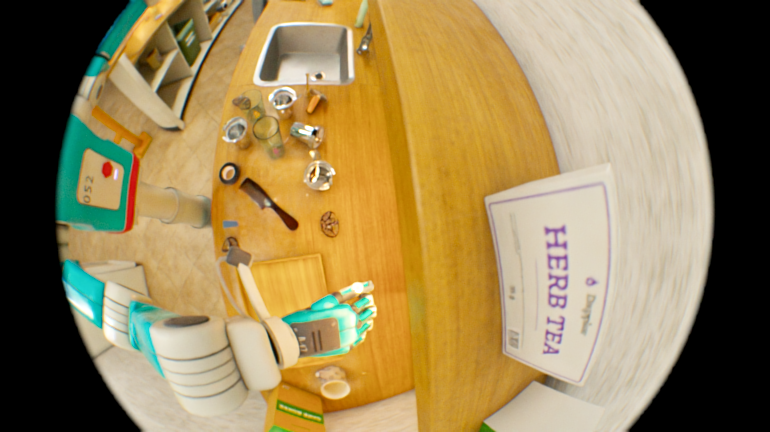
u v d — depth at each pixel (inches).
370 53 25.84
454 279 3.73
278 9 20.39
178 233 36.73
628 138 3.11
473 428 3.64
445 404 3.34
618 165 3.90
